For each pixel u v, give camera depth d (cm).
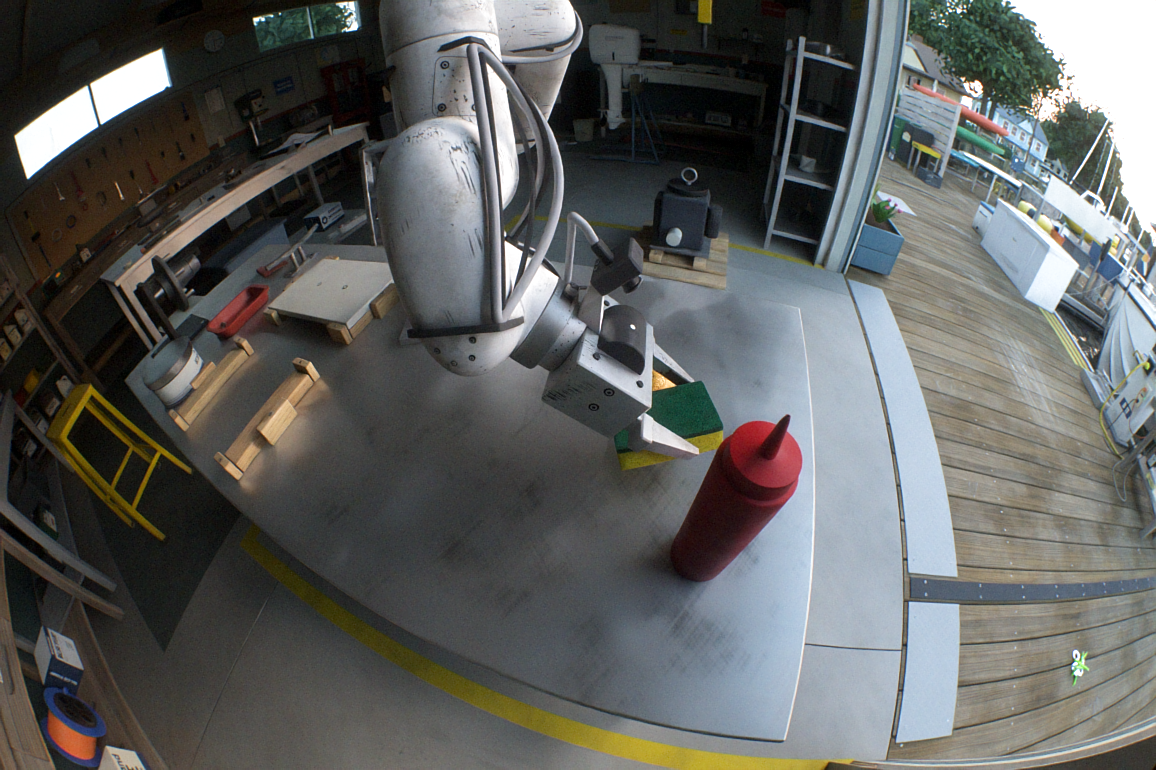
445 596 31.7
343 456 42.3
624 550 34.4
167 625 74.7
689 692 25.1
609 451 41.9
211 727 55.1
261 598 90.5
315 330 60.1
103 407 153.3
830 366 149.7
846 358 152.6
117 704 32.5
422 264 21.2
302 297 61.9
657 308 58.5
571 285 29.7
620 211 256.2
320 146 162.5
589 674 26.8
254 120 281.8
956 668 60.5
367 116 414.7
